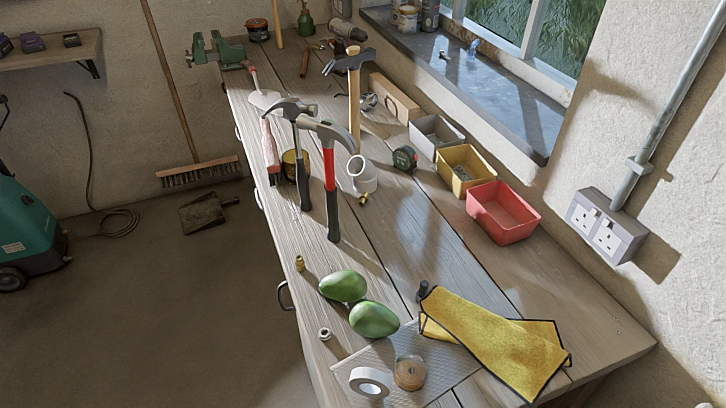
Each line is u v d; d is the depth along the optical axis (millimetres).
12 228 1839
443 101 1359
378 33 1709
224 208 2439
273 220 1074
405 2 1587
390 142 1343
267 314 1900
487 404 726
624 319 852
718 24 576
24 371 1703
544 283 921
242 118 1460
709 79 621
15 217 1828
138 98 2127
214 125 2371
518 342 796
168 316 1894
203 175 2547
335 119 1452
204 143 2418
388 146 1330
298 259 922
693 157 671
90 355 1754
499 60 1352
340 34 1600
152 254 2174
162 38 1997
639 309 842
